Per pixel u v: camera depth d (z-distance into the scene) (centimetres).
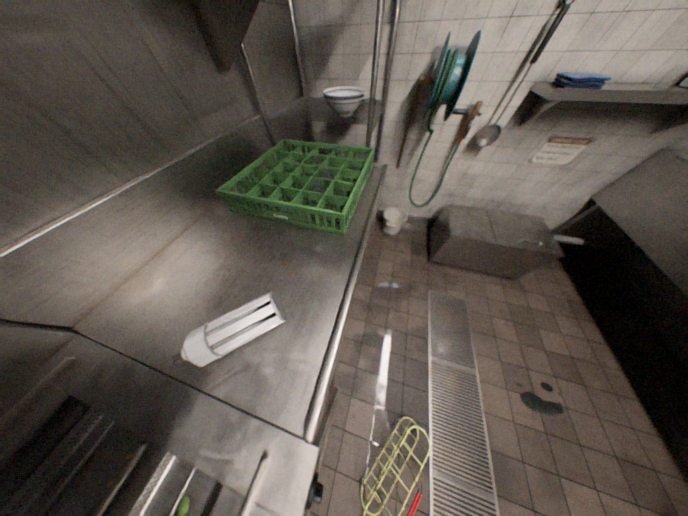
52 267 36.2
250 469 26.6
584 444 81.7
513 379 97.6
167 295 45.1
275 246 54.6
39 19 30.8
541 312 119.9
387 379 99.2
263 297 36.4
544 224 120.1
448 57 69.7
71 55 34.5
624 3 63.0
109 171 42.5
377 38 53.7
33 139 32.7
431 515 70.8
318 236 56.8
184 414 30.7
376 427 87.2
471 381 97.6
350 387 97.4
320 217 62.7
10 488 31.6
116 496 31.3
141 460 34.3
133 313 42.3
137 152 46.4
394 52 88.2
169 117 51.2
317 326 39.4
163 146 51.3
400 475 77.5
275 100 90.6
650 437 82.4
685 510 69.7
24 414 31.1
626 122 85.4
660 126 82.8
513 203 133.2
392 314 121.8
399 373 100.8
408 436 85.0
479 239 113.2
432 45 83.0
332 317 40.6
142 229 48.9
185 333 39.2
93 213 39.9
